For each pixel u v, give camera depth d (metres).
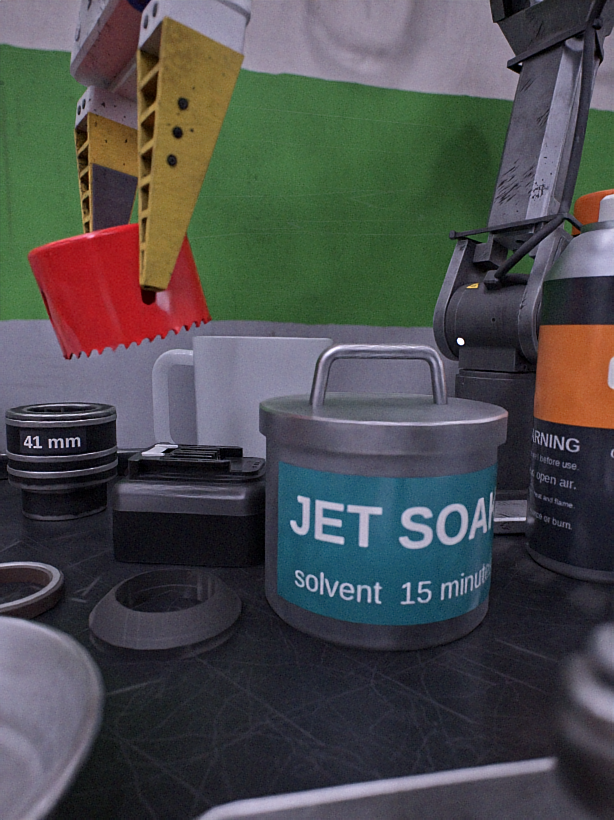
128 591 0.252
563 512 0.293
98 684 0.137
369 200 0.529
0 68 0.458
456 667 0.214
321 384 0.252
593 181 0.570
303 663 0.214
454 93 0.531
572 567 0.292
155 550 0.302
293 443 0.223
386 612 0.219
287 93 0.502
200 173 0.206
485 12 0.527
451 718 0.186
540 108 0.405
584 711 0.058
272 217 0.514
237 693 0.196
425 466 0.213
